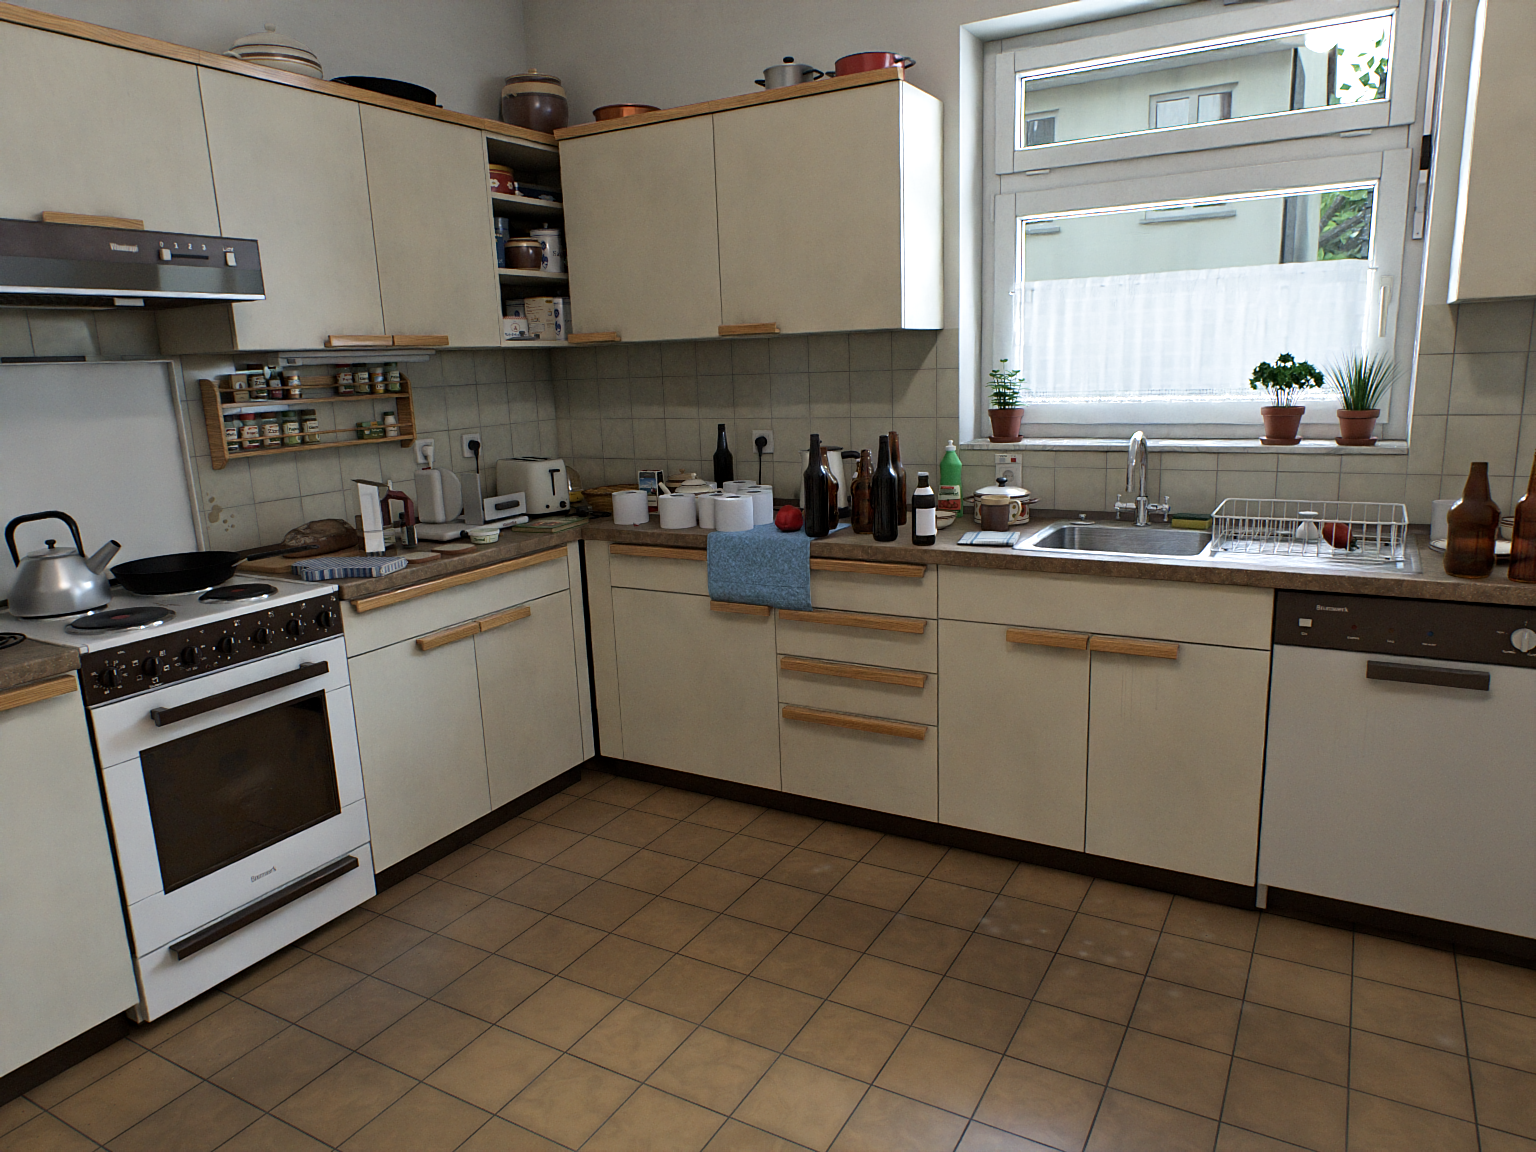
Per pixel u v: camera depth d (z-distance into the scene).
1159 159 2.944
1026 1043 2.084
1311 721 2.317
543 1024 2.203
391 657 2.670
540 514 3.465
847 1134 1.859
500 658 3.014
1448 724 2.183
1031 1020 2.154
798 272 3.002
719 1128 1.885
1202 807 2.474
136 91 2.269
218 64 2.409
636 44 3.489
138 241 2.163
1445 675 2.143
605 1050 2.112
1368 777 2.282
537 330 3.583
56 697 1.981
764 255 3.045
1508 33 2.102
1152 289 2.981
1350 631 2.235
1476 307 2.485
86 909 2.058
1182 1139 1.817
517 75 3.478
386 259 2.873
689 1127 1.891
